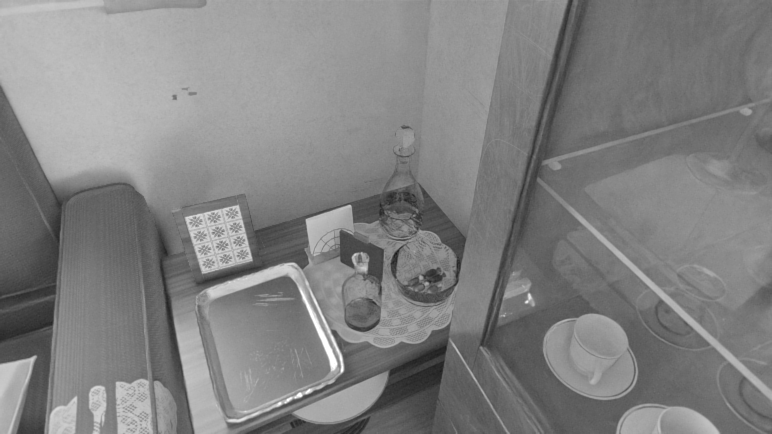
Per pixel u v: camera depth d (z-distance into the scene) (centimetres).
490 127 42.4
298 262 108.8
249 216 100.3
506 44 37.4
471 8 110.7
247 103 123.1
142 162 121.4
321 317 95.8
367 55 128.6
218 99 119.3
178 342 93.0
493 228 46.4
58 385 75.9
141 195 114.4
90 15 97.9
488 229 47.4
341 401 111.4
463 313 58.2
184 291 102.1
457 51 120.9
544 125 36.4
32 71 99.8
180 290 102.3
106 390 73.3
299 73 123.8
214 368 88.0
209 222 98.3
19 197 98.9
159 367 81.4
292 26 115.7
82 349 78.6
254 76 119.5
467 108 123.5
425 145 152.4
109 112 110.8
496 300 50.4
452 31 120.6
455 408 69.4
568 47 32.5
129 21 101.3
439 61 130.5
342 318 97.8
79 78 104.1
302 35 118.0
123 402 72.8
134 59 106.1
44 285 110.0
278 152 135.9
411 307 100.2
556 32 32.3
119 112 111.7
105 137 113.9
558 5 31.5
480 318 54.2
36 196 101.5
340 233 102.5
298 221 118.7
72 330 82.3
